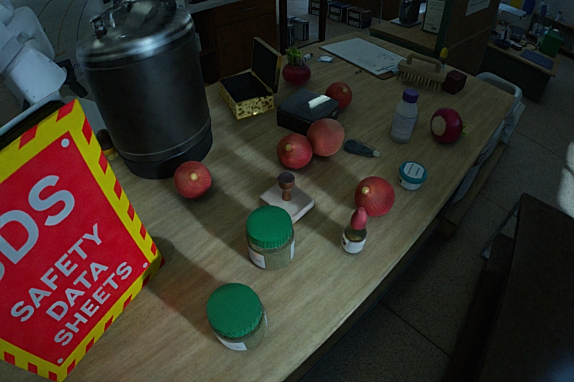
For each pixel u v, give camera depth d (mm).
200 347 383
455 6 1052
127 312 413
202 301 432
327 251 495
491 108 818
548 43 2579
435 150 674
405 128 656
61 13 1548
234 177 616
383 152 667
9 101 2786
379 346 1139
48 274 280
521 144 2074
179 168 535
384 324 1205
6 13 409
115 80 439
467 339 982
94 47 406
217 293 357
